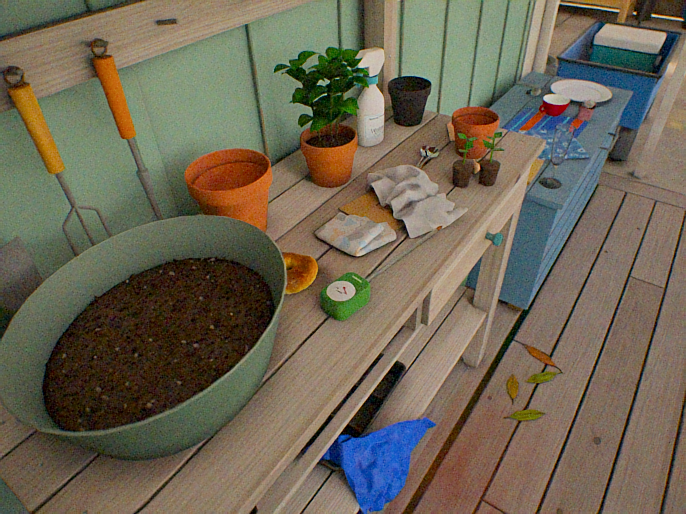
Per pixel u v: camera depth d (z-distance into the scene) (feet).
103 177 2.630
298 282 2.541
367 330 2.365
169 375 1.941
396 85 4.087
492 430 4.944
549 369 5.491
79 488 1.802
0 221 2.262
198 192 2.596
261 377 2.098
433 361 4.503
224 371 1.953
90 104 2.421
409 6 4.495
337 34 3.840
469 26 5.859
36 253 2.468
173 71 2.747
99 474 1.844
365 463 3.629
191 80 2.871
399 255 2.684
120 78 2.461
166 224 2.406
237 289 2.299
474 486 4.512
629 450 4.710
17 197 2.289
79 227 2.618
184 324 2.147
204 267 2.406
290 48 3.463
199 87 2.938
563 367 5.504
